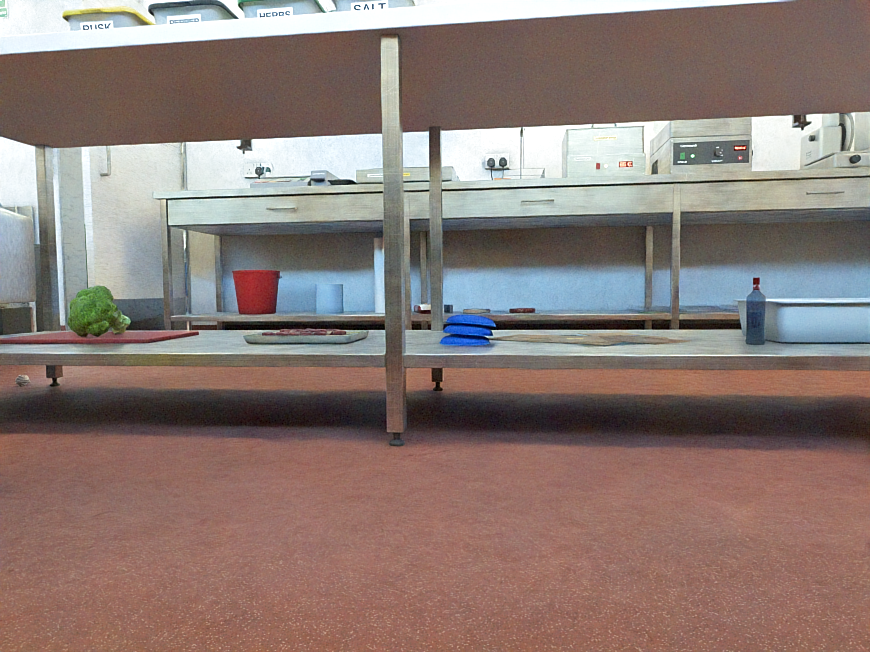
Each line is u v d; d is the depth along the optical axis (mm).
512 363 1245
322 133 2012
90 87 1540
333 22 1223
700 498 954
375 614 622
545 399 1820
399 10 1205
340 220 3265
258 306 3566
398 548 781
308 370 2543
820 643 564
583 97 1661
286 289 4048
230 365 1325
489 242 3854
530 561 739
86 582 698
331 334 1618
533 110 1778
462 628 595
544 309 3836
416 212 3209
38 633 594
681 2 1136
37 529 856
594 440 1324
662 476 1067
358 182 3241
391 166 1253
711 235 3678
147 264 3696
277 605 642
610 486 1016
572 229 3782
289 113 1782
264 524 866
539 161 3782
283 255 4036
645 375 2297
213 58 1357
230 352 1339
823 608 625
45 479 1086
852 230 3575
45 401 1874
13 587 687
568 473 1090
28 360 1388
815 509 902
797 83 1565
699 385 2050
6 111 1734
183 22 1334
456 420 1541
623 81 1536
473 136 3825
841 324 1383
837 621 600
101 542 809
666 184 3037
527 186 3099
